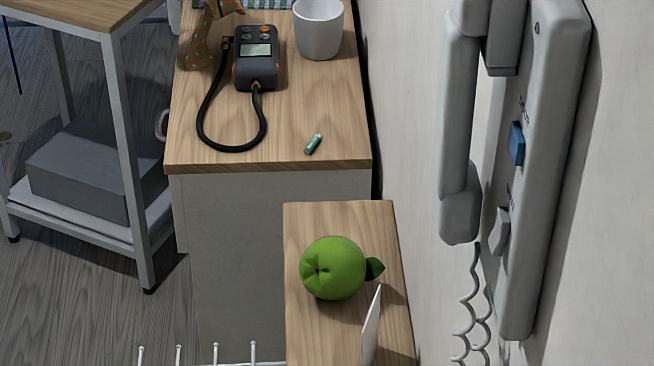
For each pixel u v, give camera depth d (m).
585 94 0.478
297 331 1.175
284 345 1.719
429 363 1.047
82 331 2.315
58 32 2.453
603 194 0.456
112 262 2.492
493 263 0.598
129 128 2.100
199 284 1.614
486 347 0.739
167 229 2.390
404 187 1.224
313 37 1.623
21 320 2.340
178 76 1.623
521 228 0.535
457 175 0.575
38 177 2.406
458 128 0.554
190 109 1.552
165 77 3.130
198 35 1.615
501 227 0.550
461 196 0.584
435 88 0.951
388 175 1.410
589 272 0.480
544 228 0.534
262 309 1.659
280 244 1.567
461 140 0.559
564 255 0.523
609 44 0.441
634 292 0.418
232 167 1.457
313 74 1.629
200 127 1.502
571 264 0.511
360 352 1.150
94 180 2.344
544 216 0.529
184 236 1.549
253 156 1.462
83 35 1.974
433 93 0.965
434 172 0.595
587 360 0.487
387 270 1.254
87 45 3.273
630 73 0.415
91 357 2.256
